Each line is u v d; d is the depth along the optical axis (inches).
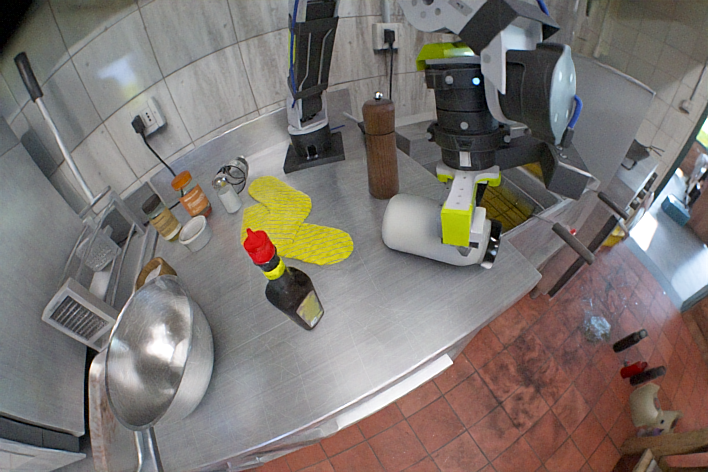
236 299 11.97
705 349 32.02
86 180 9.87
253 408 8.82
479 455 33.61
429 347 10.45
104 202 12.96
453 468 32.69
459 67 5.08
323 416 8.84
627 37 22.95
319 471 32.57
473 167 7.69
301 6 6.67
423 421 37.85
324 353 10.38
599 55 29.63
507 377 41.21
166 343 9.80
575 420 34.43
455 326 10.94
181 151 16.78
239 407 8.77
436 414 38.44
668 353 37.44
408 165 18.26
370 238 14.01
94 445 4.81
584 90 17.81
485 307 11.40
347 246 13.36
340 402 9.18
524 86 4.03
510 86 4.38
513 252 13.22
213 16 8.85
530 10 2.91
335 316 11.38
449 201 6.94
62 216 7.15
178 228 14.87
